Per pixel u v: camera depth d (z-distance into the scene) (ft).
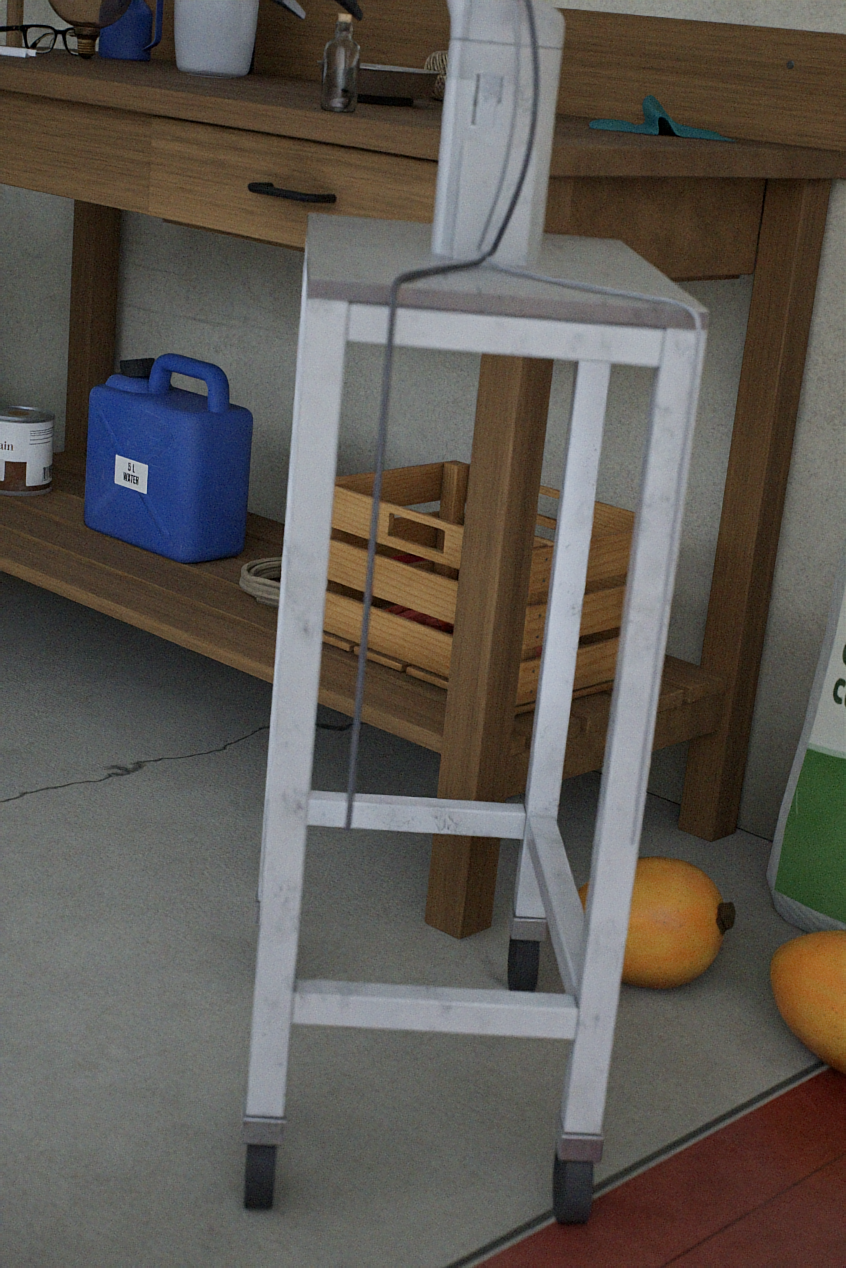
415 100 8.606
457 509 8.670
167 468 9.082
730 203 7.700
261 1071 5.517
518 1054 6.635
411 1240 5.584
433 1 9.070
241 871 7.807
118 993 6.783
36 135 8.389
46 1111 6.044
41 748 8.844
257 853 7.983
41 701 9.409
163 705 9.508
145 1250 5.429
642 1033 6.851
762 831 8.618
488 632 7.064
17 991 6.733
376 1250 5.525
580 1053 5.551
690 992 7.175
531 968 6.928
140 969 6.962
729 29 8.045
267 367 10.281
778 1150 6.211
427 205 6.951
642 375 8.682
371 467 9.884
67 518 9.758
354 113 7.228
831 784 7.483
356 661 8.066
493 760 7.259
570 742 7.631
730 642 8.281
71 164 8.262
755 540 8.127
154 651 10.256
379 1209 5.713
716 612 8.305
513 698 7.246
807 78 7.841
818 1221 5.858
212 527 9.170
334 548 8.101
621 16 8.389
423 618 8.350
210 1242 5.491
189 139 7.726
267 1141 5.566
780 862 7.734
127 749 8.926
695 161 7.065
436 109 8.037
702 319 4.964
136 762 8.788
